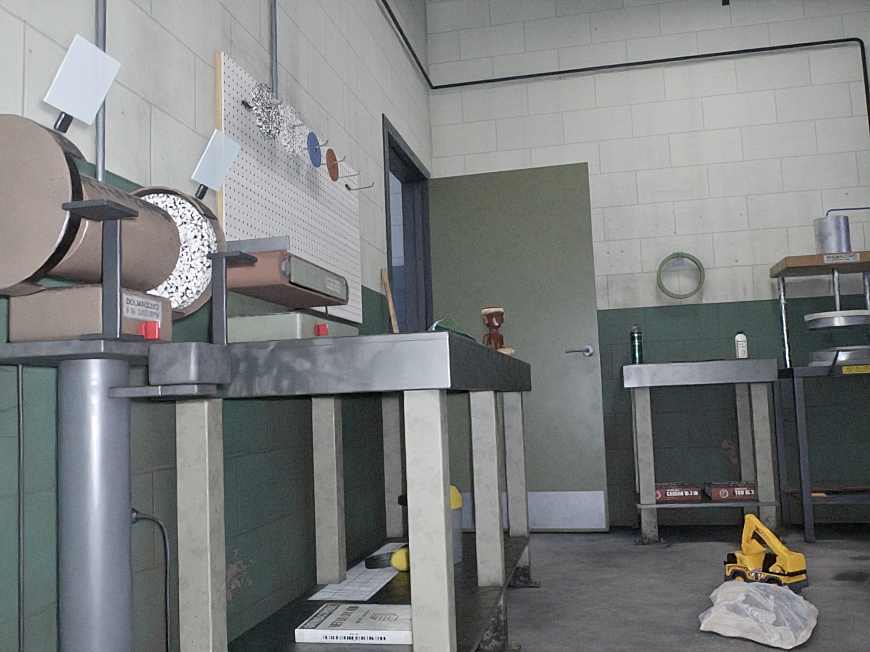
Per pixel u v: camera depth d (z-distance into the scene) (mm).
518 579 3183
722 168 4581
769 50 4577
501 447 4484
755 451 3878
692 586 3066
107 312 990
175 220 1334
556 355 4448
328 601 2269
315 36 2905
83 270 1095
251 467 2172
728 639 2394
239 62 2243
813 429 4364
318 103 2897
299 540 2478
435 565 1576
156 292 1331
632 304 4630
